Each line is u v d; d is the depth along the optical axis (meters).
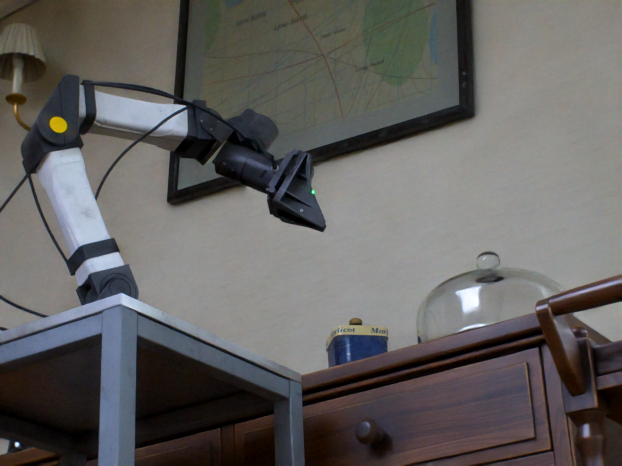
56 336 1.559
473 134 2.472
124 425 1.458
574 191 2.297
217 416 1.836
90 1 3.348
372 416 1.801
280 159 2.719
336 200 2.621
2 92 3.446
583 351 1.389
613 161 2.270
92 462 2.101
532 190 2.350
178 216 2.881
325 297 2.553
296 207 1.970
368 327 2.048
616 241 2.214
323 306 2.548
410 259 2.461
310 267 2.602
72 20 3.367
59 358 1.671
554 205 2.312
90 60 3.264
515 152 2.400
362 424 1.763
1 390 1.779
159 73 3.086
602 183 2.268
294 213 1.961
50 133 1.842
